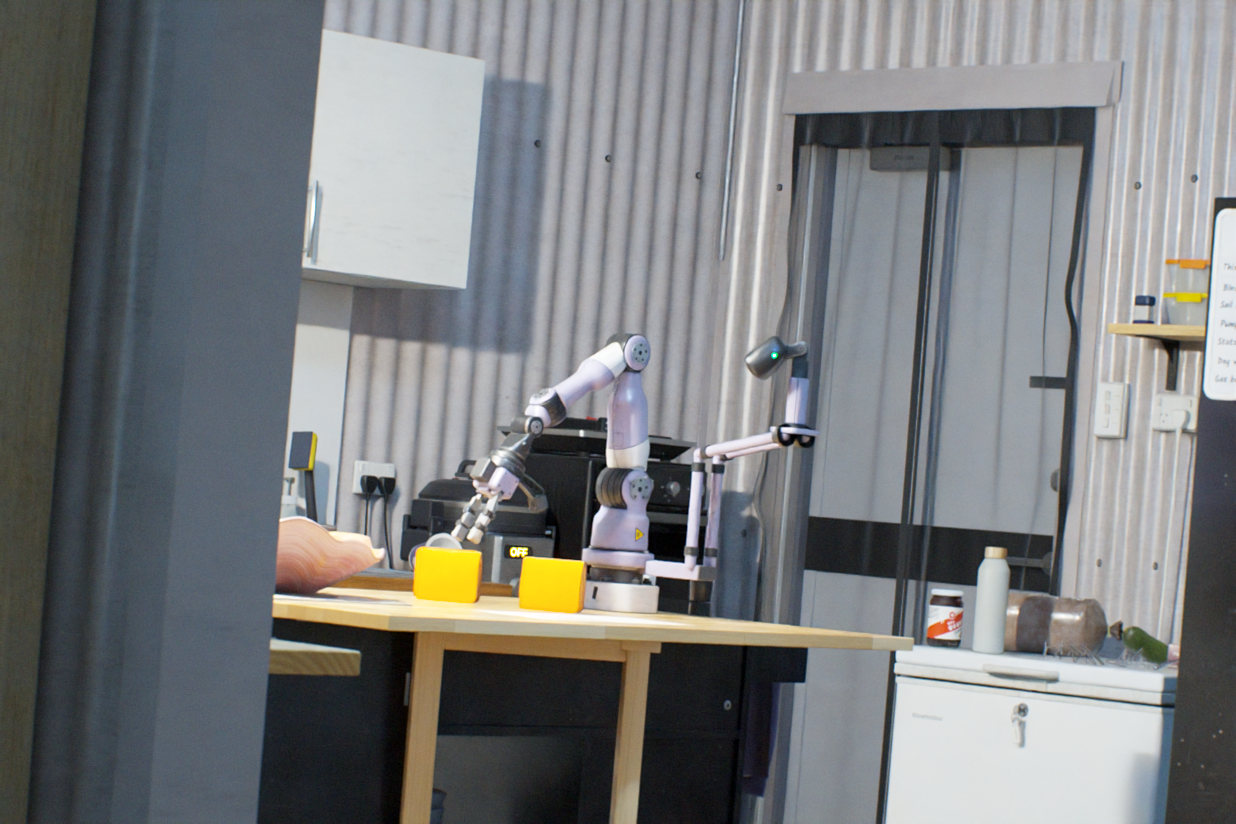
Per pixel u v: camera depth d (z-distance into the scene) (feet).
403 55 23.715
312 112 8.667
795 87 27.048
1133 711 22.188
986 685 23.204
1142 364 24.582
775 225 27.144
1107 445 24.747
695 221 27.313
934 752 23.336
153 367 8.509
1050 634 23.706
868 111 26.433
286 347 8.639
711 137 27.467
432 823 18.171
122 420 8.621
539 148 26.096
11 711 8.693
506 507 24.510
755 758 19.598
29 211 8.673
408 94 23.762
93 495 8.750
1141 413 24.552
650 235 26.976
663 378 27.194
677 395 27.255
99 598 8.617
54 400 8.751
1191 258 24.282
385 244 23.672
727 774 18.997
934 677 23.362
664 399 27.223
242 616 8.573
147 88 8.647
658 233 27.093
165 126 8.631
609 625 16.736
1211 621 21.304
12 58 8.615
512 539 24.461
